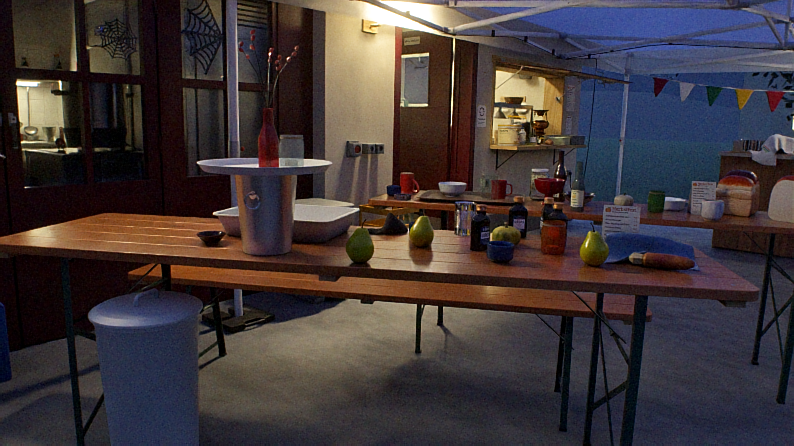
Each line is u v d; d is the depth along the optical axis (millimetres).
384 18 3949
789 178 2427
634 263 1602
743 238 5437
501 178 5755
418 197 2831
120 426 1657
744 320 3495
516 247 1816
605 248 1566
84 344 2905
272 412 2287
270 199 1592
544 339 3137
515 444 2094
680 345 3077
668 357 2913
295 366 2724
